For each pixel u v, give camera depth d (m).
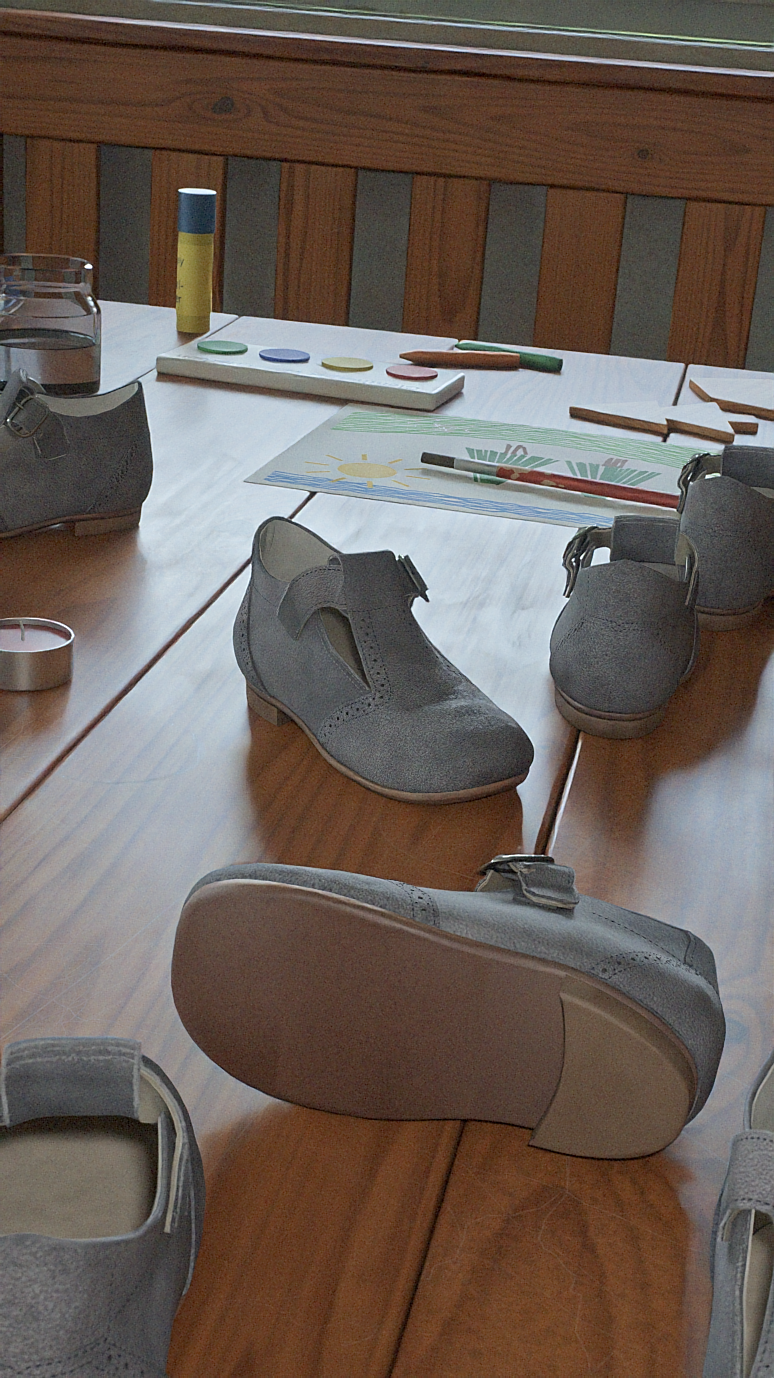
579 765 0.679
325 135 1.916
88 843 0.593
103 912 0.552
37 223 2.007
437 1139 0.458
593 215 1.892
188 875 0.578
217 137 1.938
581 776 0.670
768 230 1.954
